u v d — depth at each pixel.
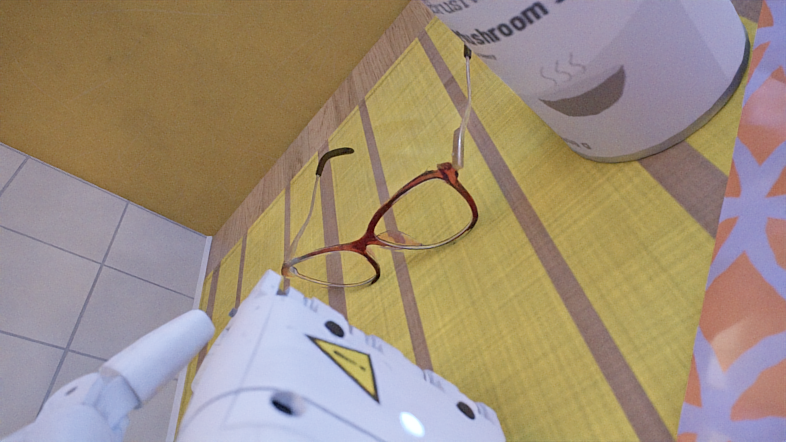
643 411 0.149
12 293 0.401
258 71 0.483
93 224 0.499
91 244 0.482
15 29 0.427
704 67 0.163
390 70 0.416
